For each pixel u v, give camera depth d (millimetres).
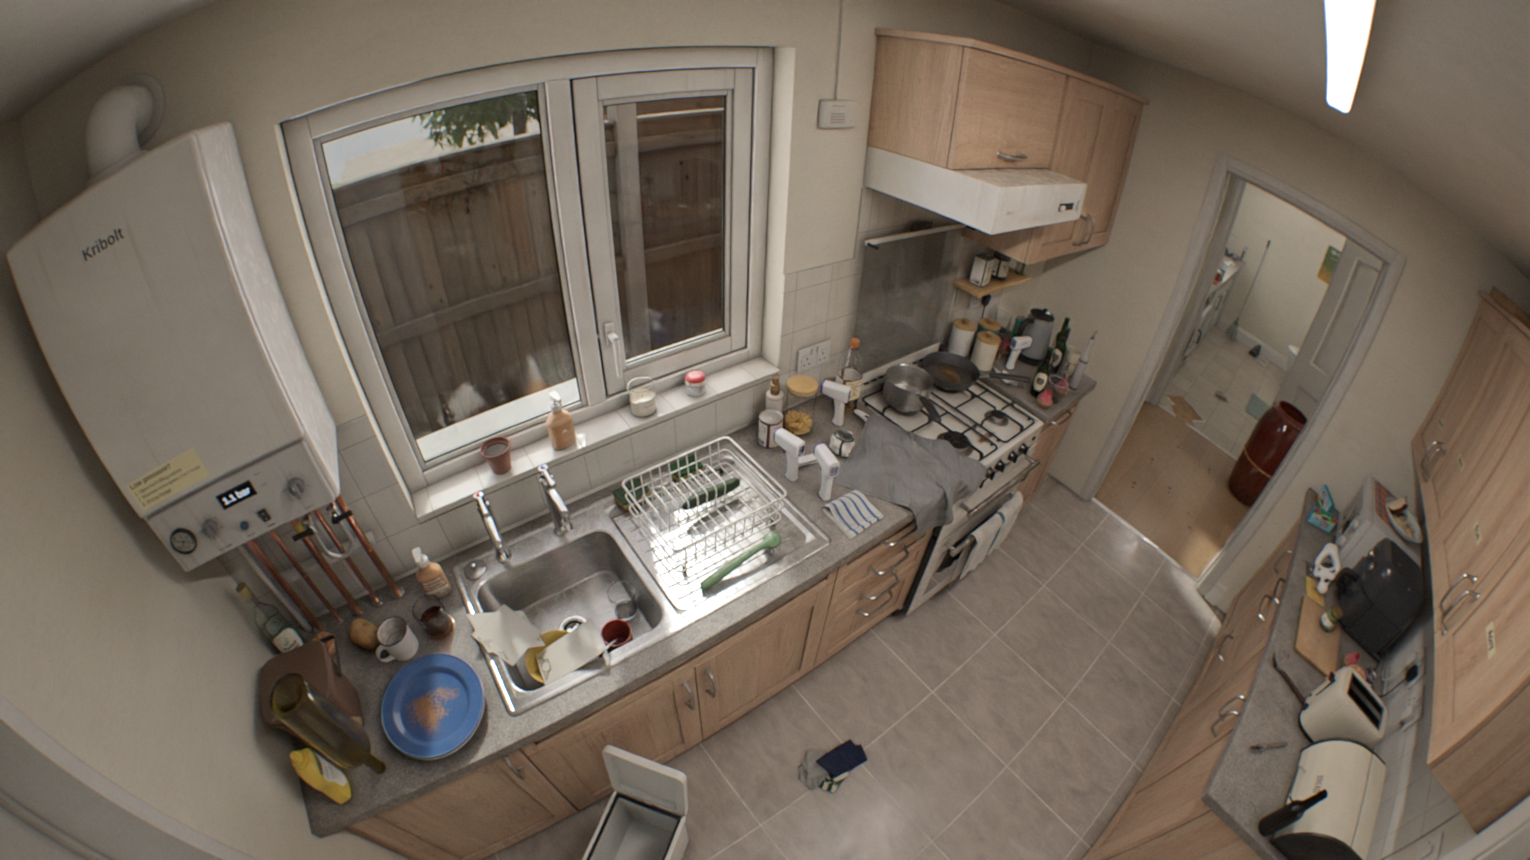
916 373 2040
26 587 292
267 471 747
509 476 1419
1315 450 1651
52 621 332
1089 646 2211
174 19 387
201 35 448
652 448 1698
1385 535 1123
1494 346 581
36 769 205
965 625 2332
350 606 1274
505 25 806
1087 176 1772
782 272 1617
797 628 1707
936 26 1354
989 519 2083
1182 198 1838
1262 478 2710
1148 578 2486
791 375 1894
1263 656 1167
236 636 923
